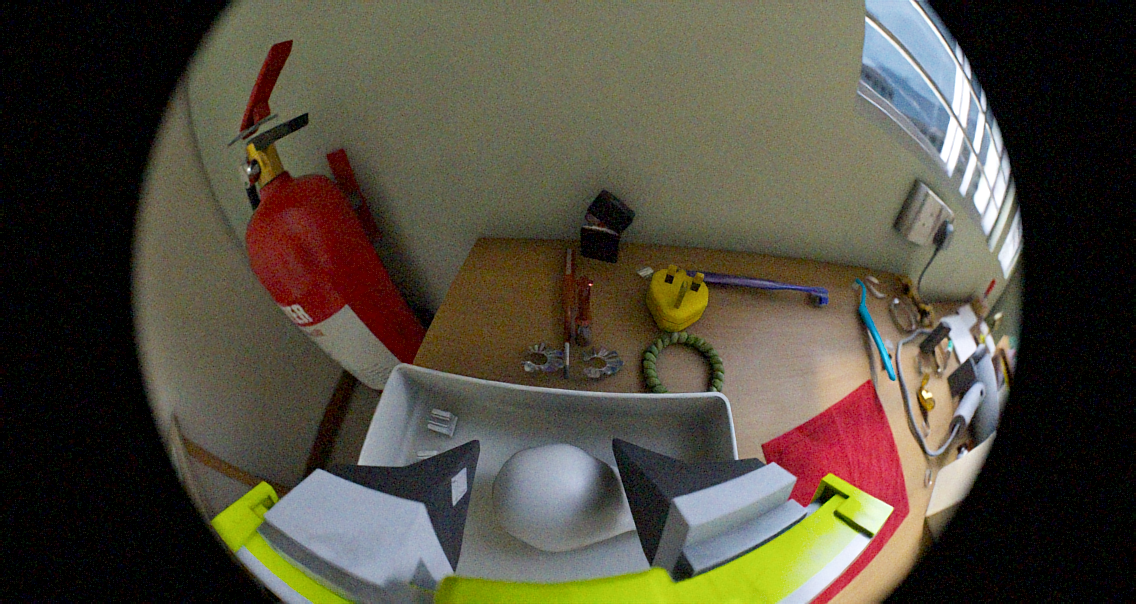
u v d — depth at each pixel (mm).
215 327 242
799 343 180
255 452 271
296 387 556
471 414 148
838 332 182
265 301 462
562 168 229
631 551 88
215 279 252
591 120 195
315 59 120
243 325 360
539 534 68
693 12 117
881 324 178
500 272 250
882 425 101
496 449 133
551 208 262
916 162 119
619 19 131
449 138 210
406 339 302
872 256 240
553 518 71
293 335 581
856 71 97
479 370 175
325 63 128
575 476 85
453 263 331
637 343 192
